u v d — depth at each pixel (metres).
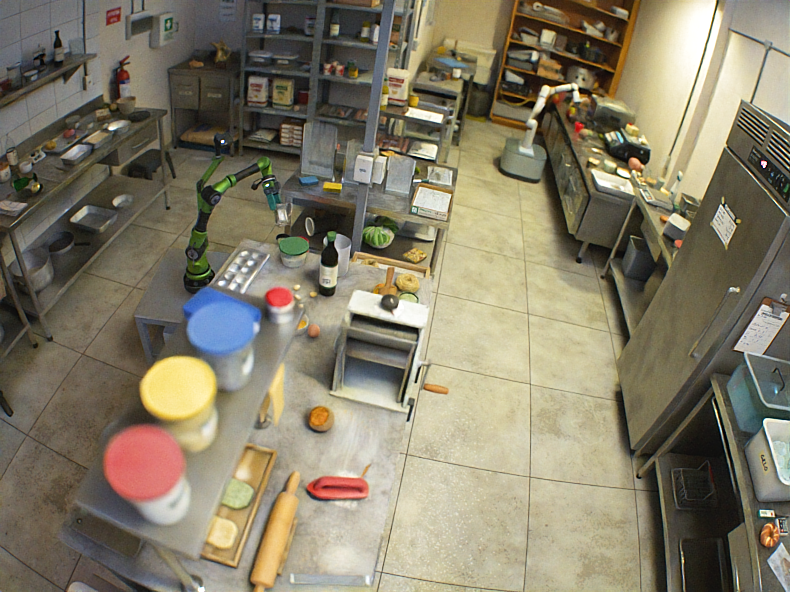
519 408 2.698
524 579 1.885
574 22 5.641
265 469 1.253
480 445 2.472
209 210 2.093
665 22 4.103
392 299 1.421
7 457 1.833
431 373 2.826
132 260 3.205
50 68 2.390
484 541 2.034
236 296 1.101
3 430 1.943
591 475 2.370
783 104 2.134
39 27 2.224
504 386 2.816
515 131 6.324
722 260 1.849
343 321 1.287
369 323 1.464
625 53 5.346
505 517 2.145
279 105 4.306
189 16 4.080
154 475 0.600
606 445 2.538
